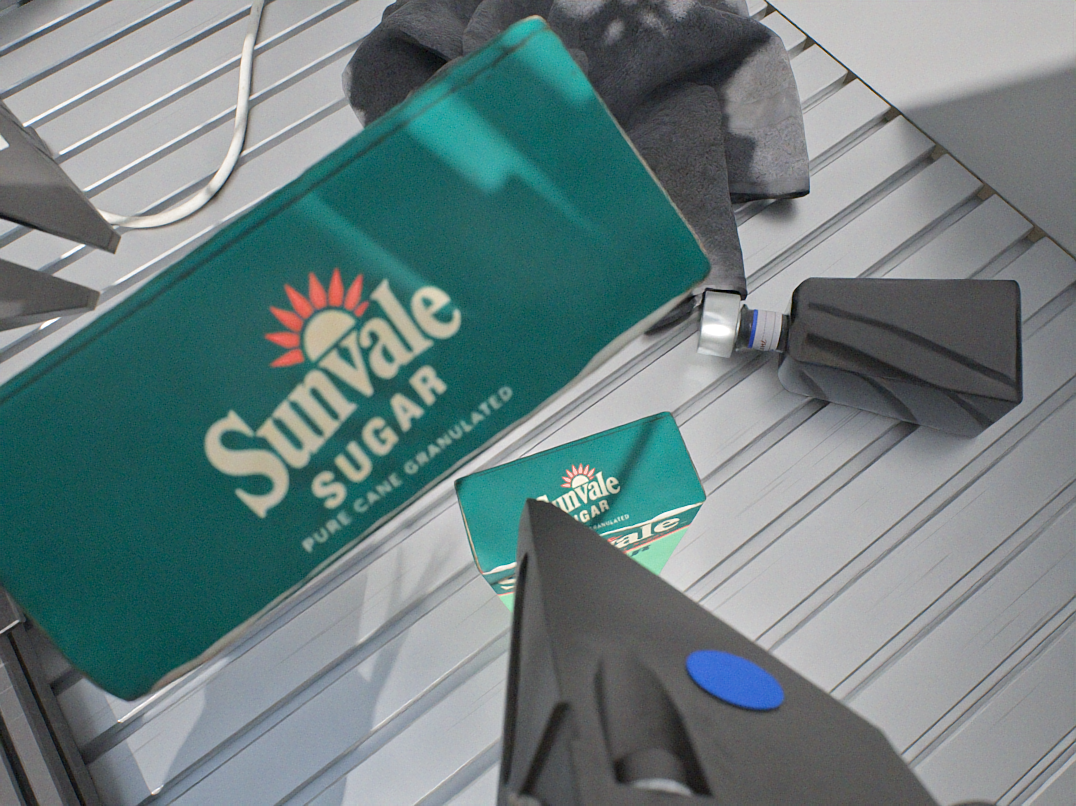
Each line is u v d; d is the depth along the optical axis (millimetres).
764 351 506
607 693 69
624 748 65
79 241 153
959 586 445
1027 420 481
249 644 450
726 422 476
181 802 410
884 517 450
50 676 437
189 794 411
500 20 542
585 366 93
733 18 512
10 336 522
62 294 150
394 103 552
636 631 78
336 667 443
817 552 444
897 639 436
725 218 507
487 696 423
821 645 425
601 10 529
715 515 455
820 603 445
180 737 422
